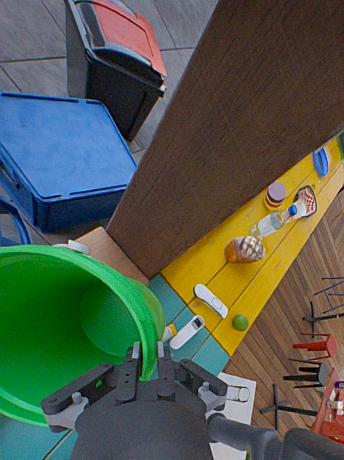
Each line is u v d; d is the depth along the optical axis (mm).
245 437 694
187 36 1868
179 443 98
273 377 2582
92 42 964
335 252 4057
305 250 3237
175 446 95
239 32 192
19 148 889
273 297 2632
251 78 209
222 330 800
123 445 89
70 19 951
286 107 212
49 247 185
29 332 263
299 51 184
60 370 284
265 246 999
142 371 213
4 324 229
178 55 1800
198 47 211
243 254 768
